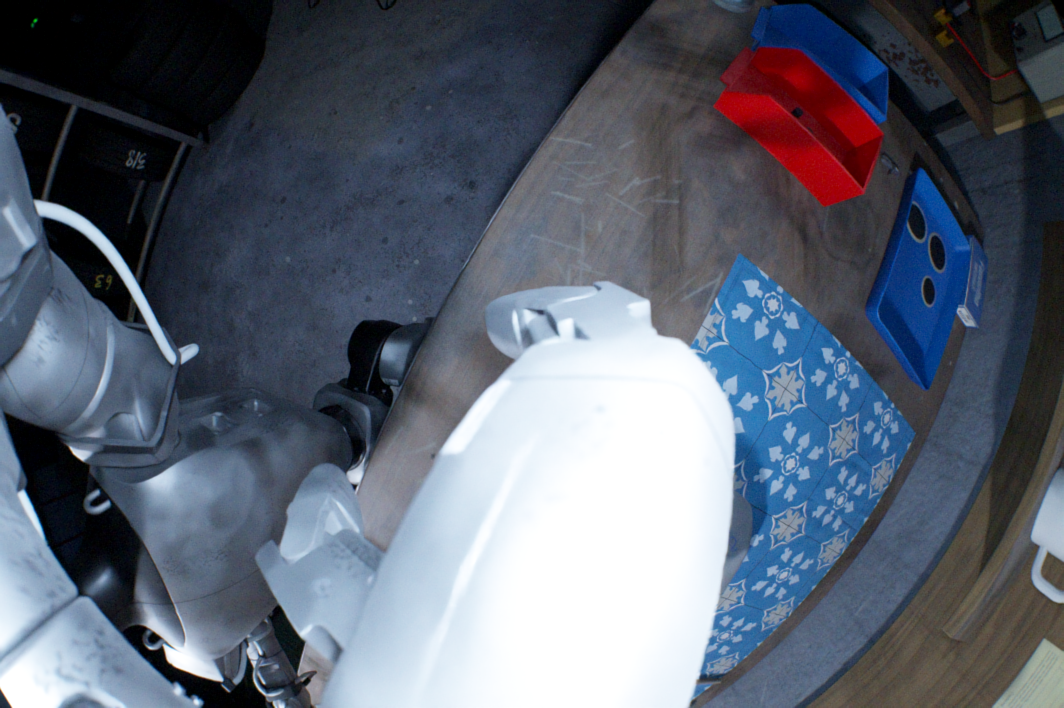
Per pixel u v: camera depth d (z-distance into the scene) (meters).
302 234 1.194
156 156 0.839
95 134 0.500
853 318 0.329
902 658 0.189
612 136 0.318
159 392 0.134
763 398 0.346
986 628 0.107
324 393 0.470
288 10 1.008
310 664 0.458
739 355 0.342
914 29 0.211
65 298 0.052
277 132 1.131
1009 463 0.174
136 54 0.426
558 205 0.332
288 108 1.112
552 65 1.065
